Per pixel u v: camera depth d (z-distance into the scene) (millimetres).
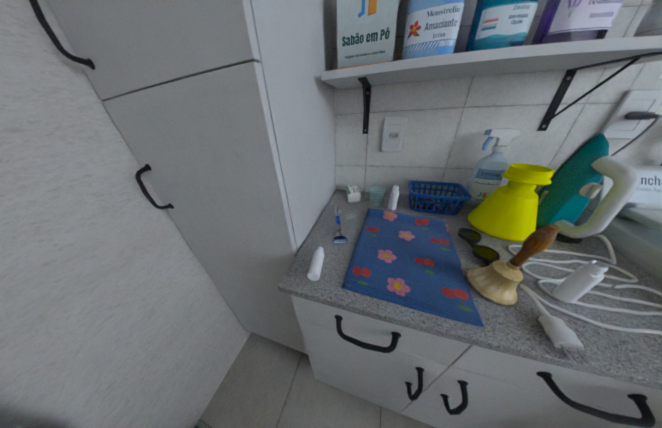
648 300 273
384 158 672
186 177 424
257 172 342
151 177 476
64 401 368
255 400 797
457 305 297
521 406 352
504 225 424
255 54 239
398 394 540
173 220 567
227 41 235
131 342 493
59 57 319
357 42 431
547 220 437
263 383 852
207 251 604
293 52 329
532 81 441
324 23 455
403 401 563
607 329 245
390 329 348
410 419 713
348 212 617
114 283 448
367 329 377
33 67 293
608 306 273
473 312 285
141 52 284
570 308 278
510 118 494
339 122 656
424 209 573
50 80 314
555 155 502
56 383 356
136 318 502
